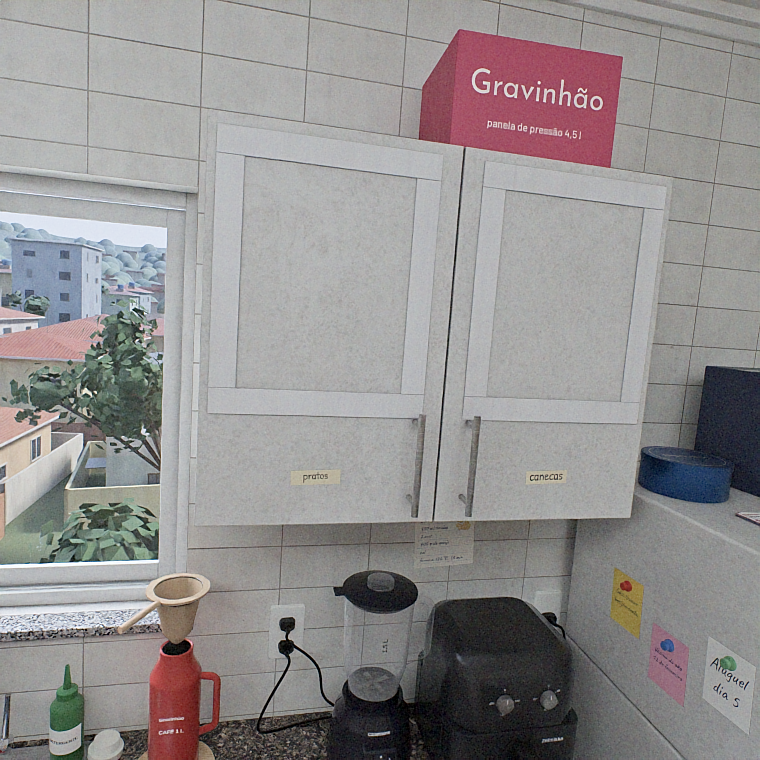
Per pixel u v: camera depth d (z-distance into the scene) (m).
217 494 0.843
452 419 0.914
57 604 1.187
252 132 0.785
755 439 1.156
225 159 0.782
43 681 1.132
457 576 1.315
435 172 0.851
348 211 0.832
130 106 1.032
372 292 0.857
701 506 1.058
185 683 1.027
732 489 1.191
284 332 0.834
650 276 0.959
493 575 1.337
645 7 1.218
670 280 1.341
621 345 0.968
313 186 0.816
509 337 0.918
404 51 1.131
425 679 1.192
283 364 0.840
